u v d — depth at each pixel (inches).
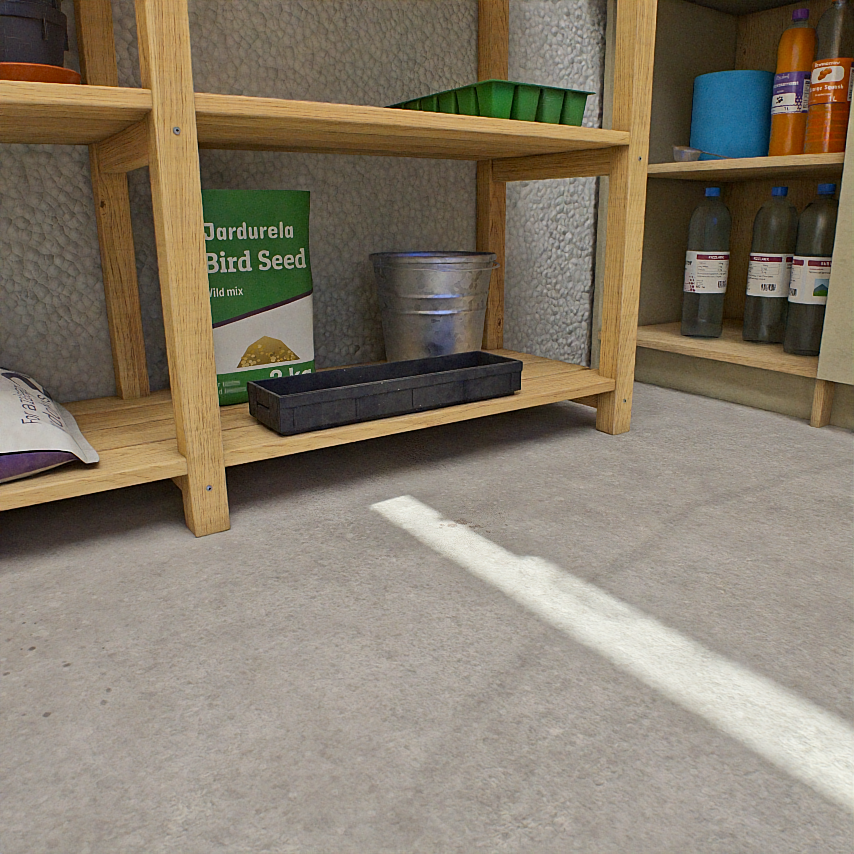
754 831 17.04
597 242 64.78
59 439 30.24
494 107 38.44
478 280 47.22
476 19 53.66
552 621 26.48
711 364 58.79
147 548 32.55
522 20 56.00
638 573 30.00
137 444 35.03
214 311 40.13
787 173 57.98
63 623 26.36
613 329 47.52
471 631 25.88
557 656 24.33
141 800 18.15
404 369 43.67
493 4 51.95
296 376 39.71
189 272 30.65
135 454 33.26
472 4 53.18
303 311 43.64
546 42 57.80
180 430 32.67
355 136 39.10
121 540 33.37
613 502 37.56
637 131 43.88
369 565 30.91
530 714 21.45
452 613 27.09
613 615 26.82
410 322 47.29
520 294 62.28
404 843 16.91
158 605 27.68
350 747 20.13
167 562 31.21
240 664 23.97
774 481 40.30
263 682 23.02
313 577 29.89
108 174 40.27
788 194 67.23
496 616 26.86
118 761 19.50
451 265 45.62
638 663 23.87
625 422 49.45
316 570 30.49
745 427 50.82
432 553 32.00
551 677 23.20
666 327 68.90
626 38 42.74
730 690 22.37
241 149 45.20
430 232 55.71
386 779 18.94
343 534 33.98
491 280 57.64
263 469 42.91
